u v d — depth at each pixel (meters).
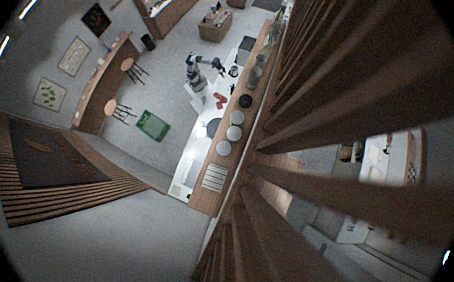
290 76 0.529
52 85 1.173
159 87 2.982
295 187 0.189
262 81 1.032
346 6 0.127
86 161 1.243
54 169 0.669
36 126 0.867
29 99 0.769
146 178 1.972
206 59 1.321
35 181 0.384
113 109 2.202
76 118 1.892
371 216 0.057
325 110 0.178
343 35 0.179
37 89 0.878
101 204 0.831
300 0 0.726
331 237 1.792
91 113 2.358
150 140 2.814
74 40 1.202
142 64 3.093
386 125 0.096
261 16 3.327
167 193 1.828
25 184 0.278
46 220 0.296
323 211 2.378
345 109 0.130
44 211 0.316
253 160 0.675
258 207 0.327
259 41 1.093
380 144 1.854
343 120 0.140
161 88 2.978
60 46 0.994
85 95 1.957
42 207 0.324
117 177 1.435
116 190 1.142
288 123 0.488
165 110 2.902
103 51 1.987
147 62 3.097
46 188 0.460
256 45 1.085
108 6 1.407
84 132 2.311
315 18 0.307
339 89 0.216
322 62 0.279
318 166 2.721
